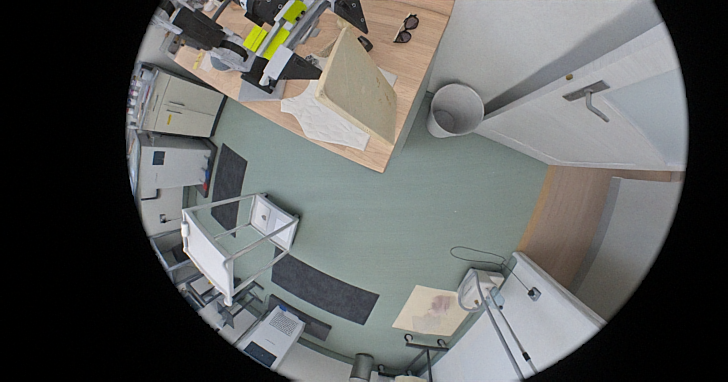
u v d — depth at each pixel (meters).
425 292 1.137
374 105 0.279
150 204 0.648
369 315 1.092
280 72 0.162
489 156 1.301
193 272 0.843
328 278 1.149
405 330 1.059
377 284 1.154
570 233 1.174
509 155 1.300
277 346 0.573
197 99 1.012
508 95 0.839
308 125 0.431
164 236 0.758
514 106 0.641
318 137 0.426
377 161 0.418
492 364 0.491
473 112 0.965
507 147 1.309
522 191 1.255
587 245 1.135
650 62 0.131
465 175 1.284
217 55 0.250
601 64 0.237
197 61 0.487
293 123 0.433
